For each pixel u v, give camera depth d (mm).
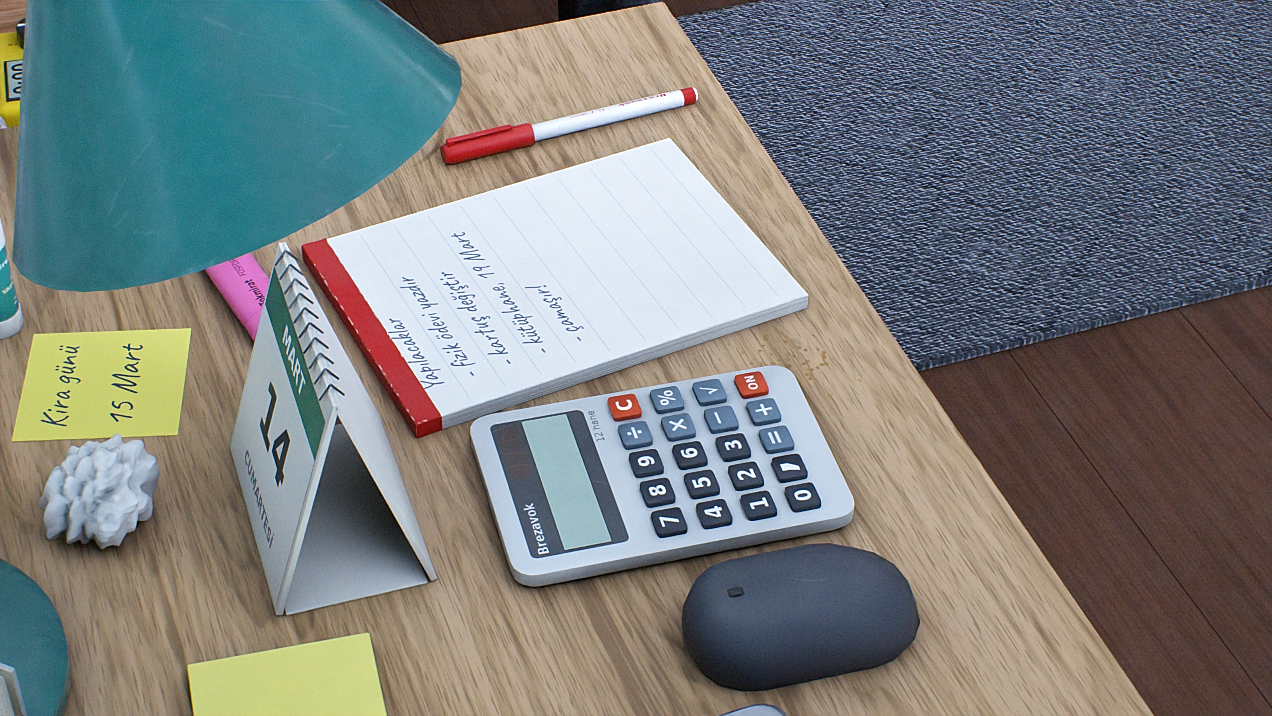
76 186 560
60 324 1105
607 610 966
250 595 971
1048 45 2637
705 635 923
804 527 991
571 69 1275
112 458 980
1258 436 2147
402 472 1029
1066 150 2480
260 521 986
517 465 1014
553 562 969
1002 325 2256
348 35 571
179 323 1106
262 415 987
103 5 551
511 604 968
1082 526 2055
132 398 1064
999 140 2493
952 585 979
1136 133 2505
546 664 943
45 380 1073
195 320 1108
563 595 973
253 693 920
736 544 986
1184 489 2092
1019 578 982
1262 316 2281
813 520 991
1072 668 944
